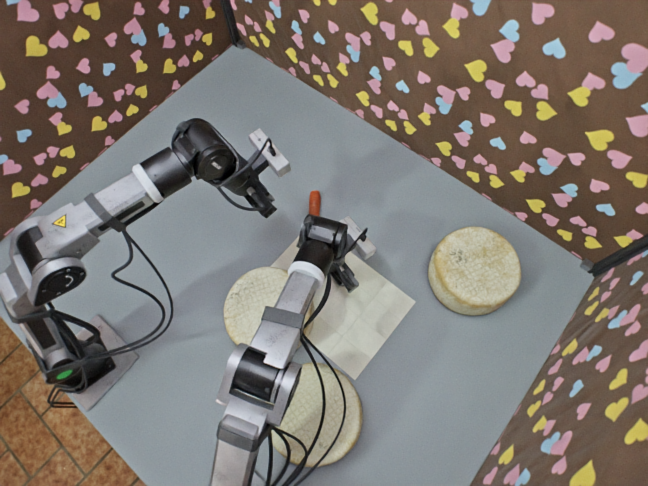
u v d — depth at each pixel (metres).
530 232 0.921
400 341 0.834
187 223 0.950
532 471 0.573
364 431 0.770
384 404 0.788
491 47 0.652
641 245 0.721
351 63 0.916
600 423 0.505
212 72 1.130
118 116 1.006
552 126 0.687
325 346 0.834
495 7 0.597
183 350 0.837
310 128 1.047
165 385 0.811
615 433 0.465
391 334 0.840
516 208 0.912
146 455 0.761
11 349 1.655
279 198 0.969
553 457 0.549
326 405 0.700
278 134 1.042
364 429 0.772
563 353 0.757
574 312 0.847
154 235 0.940
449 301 0.809
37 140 0.872
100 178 1.004
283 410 0.508
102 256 0.922
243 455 0.503
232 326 0.756
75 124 0.923
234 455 0.507
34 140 0.866
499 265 0.790
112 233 0.944
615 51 0.530
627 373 0.525
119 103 0.985
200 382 0.812
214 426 0.779
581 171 0.716
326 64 0.980
